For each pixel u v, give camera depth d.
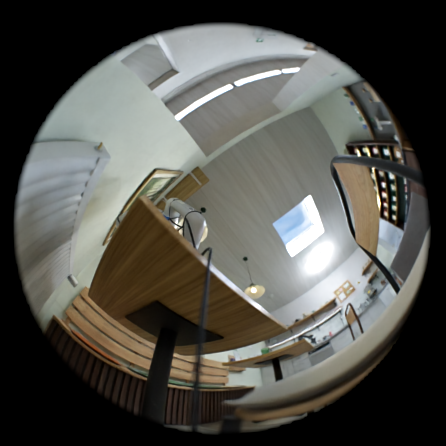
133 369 0.361
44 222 0.081
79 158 0.109
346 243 2.375
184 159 0.922
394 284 0.100
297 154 1.729
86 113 0.073
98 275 0.291
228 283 0.292
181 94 1.316
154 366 0.206
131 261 0.260
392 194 0.670
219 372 0.980
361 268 1.985
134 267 0.266
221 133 1.285
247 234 2.248
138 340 0.718
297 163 1.788
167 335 0.339
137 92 0.132
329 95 0.710
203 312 0.129
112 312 0.385
